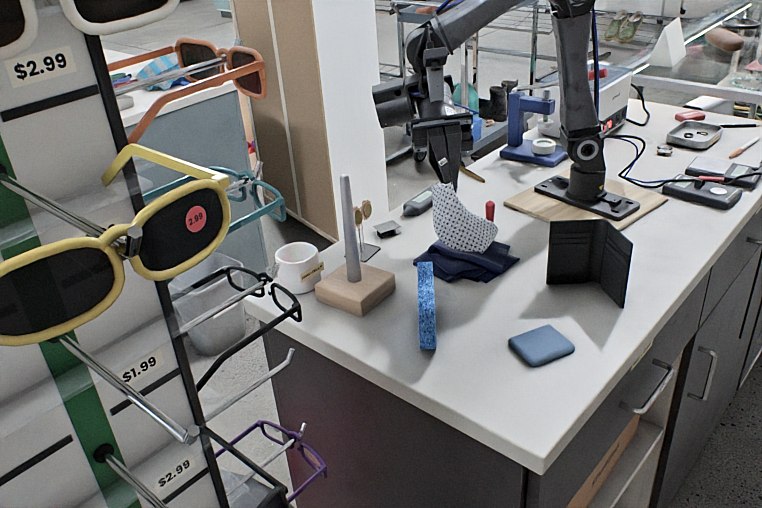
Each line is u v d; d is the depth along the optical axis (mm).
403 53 3425
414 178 3589
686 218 1176
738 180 1261
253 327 2520
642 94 1755
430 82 1080
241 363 2340
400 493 1007
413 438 916
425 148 1120
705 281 1152
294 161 2936
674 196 1251
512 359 881
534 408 801
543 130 1534
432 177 3585
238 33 2923
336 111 2582
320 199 2867
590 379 838
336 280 1020
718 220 1162
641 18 4501
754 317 1739
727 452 1859
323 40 2429
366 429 992
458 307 990
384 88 1121
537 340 893
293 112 2778
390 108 1125
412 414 892
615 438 1006
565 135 1170
